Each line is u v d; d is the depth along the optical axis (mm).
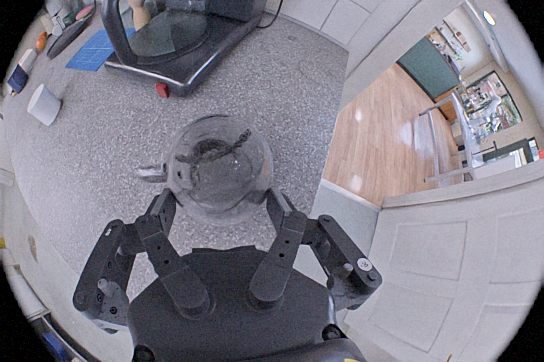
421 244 804
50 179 99
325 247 105
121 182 146
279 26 274
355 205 1294
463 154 2554
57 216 97
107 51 159
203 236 163
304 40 281
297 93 237
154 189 158
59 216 99
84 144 133
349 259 72
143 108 170
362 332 800
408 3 144
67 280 457
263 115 213
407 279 767
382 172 1469
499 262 223
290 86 237
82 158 130
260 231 181
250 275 61
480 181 525
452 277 479
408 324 550
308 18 277
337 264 79
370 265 68
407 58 2098
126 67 140
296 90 238
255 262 67
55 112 106
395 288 818
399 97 1962
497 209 344
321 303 51
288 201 128
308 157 217
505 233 249
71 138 125
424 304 547
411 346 416
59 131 114
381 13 199
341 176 1313
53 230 87
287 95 231
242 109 207
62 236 95
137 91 171
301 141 219
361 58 328
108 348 393
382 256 1078
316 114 237
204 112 192
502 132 1334
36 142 84
